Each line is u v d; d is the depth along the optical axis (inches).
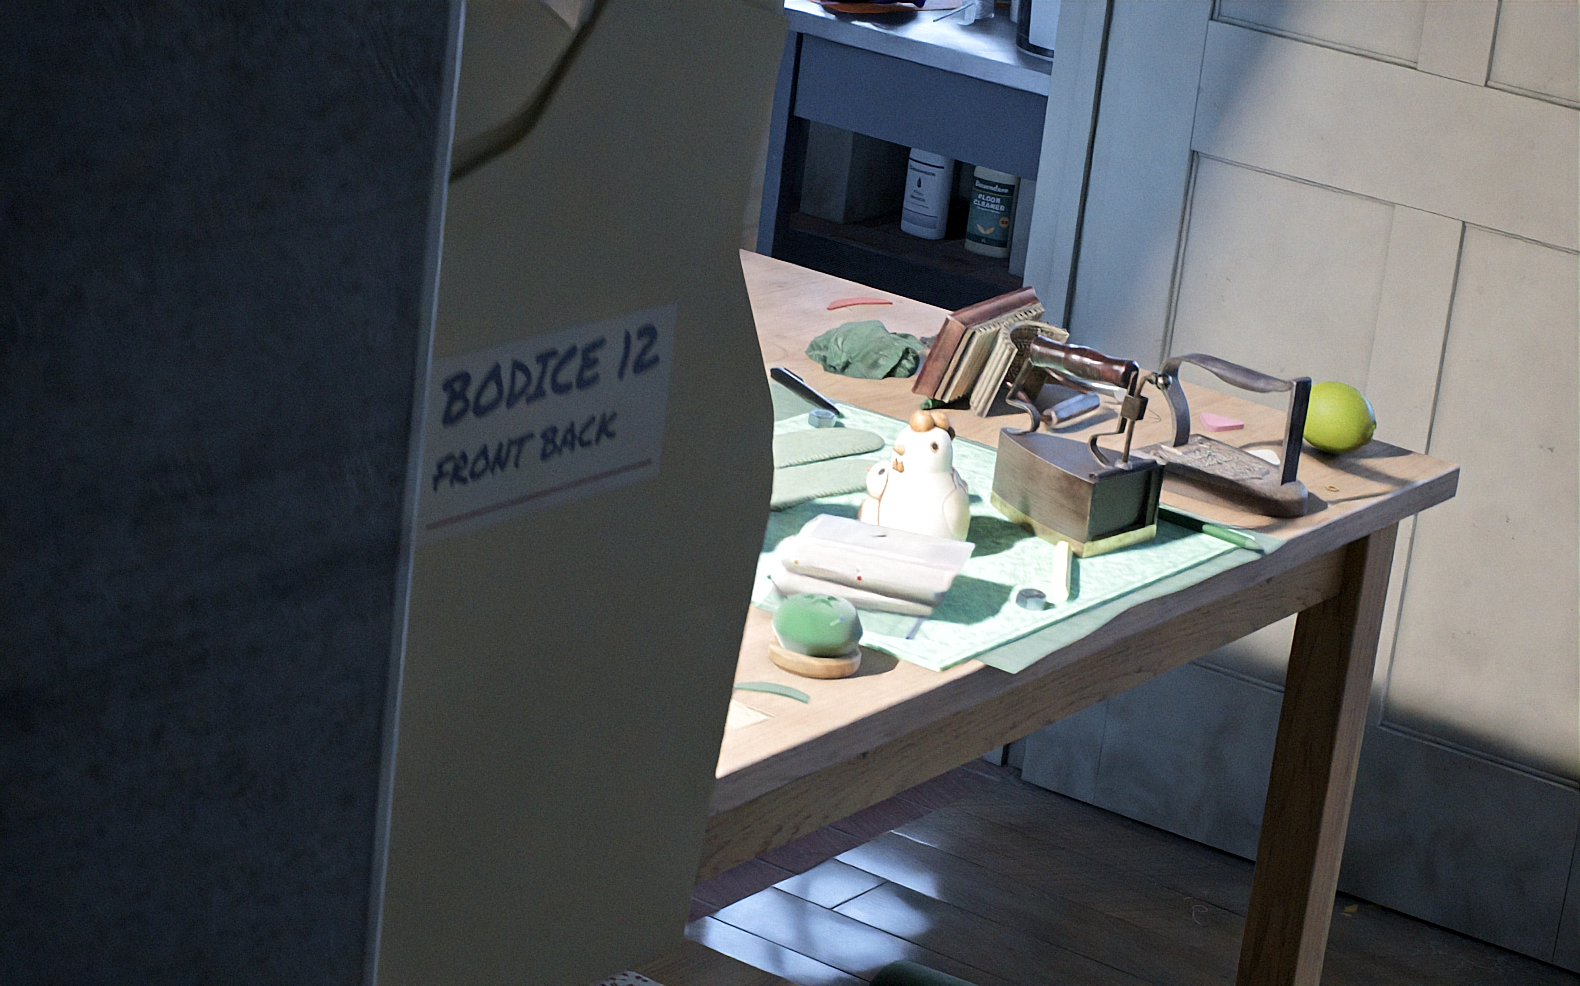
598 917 62.27
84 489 42.46
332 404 45.70
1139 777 195.61
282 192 43.92
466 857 58.74
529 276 56.16
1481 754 185.18
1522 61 177.45
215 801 45.83
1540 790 183.45
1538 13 176.54
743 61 59.23
